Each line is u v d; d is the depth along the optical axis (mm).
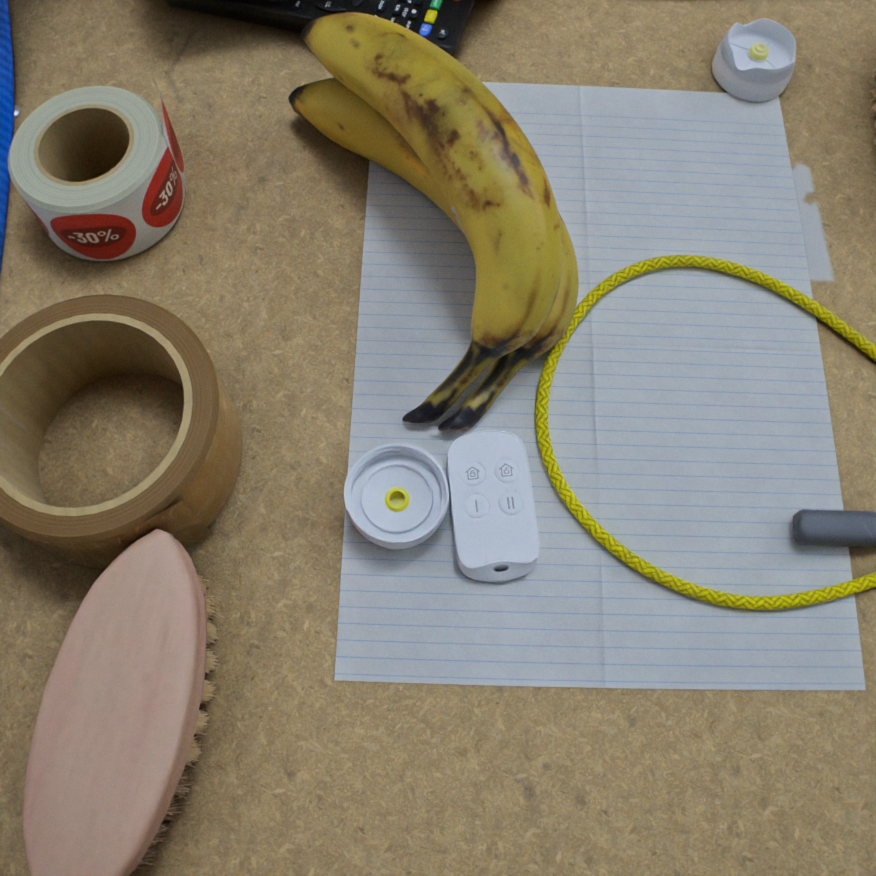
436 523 328
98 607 296
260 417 366
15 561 342
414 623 335
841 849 306
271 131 420
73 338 337
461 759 318
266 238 398
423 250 396
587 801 313
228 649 331
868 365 378
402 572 342
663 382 373
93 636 293
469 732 321
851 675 329
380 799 312
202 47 440
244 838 307
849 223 405
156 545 305
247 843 306
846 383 375
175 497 305
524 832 308
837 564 345
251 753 317
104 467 357
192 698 296
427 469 345
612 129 423
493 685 327
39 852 268
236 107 426
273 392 370
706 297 389
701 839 308
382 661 330
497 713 324
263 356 376
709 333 382
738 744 320
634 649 332
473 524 338
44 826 271
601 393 371
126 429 363
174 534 326
